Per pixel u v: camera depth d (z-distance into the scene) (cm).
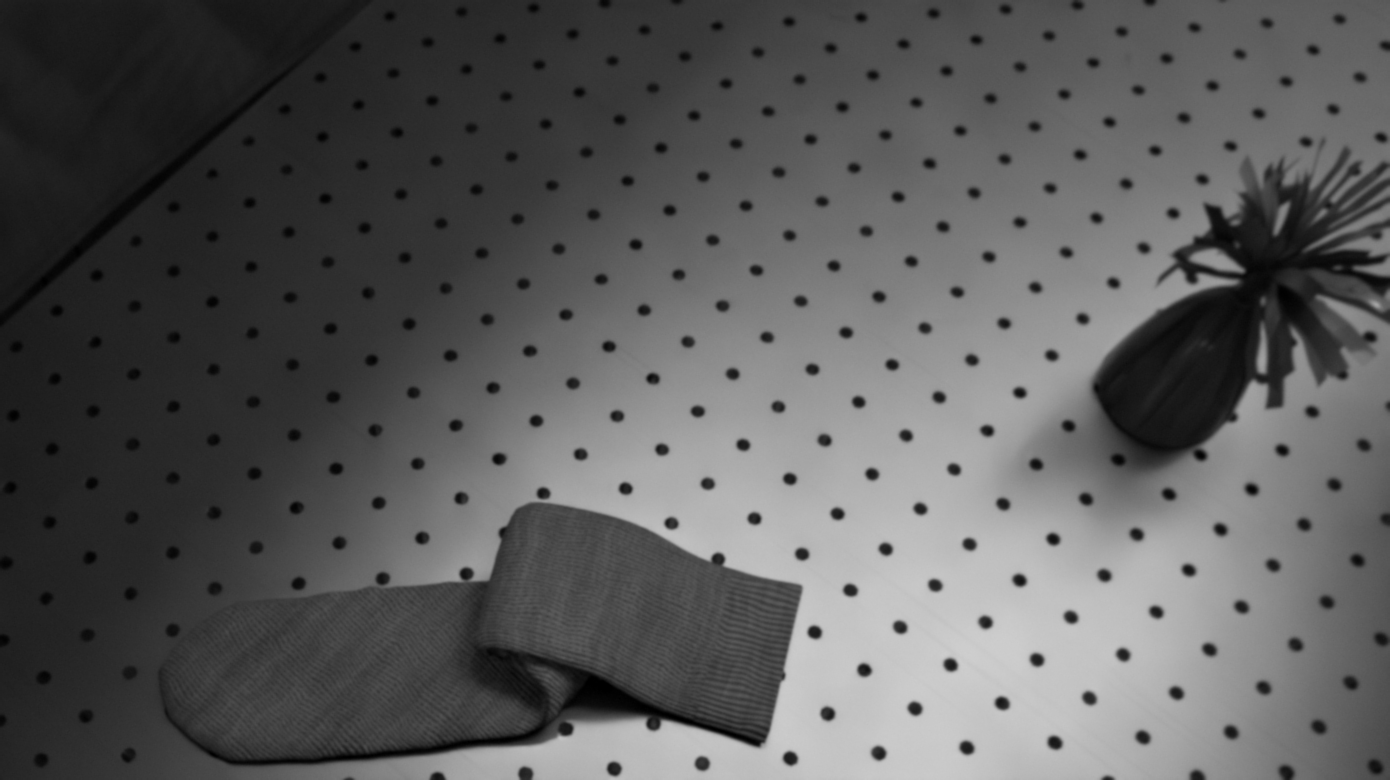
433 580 53.5
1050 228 58.4
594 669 49.5
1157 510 54.0
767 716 50.7
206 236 59.1
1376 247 57.8
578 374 56.4
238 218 59.2
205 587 53.6
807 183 59.4
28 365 57.0
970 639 52.4
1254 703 51.4
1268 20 61.9
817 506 54.3
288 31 60.1
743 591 52.3
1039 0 62.4
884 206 58.9
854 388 56.0
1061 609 52.7
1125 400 54.2
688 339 57.2
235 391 56.4
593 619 49.7
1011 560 53.4
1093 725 51.2
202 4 55.4
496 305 57.6
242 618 52.3
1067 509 54.1
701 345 56.8
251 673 51.5
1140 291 57.3
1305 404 55.5
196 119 59.6
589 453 55.2
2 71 49.9
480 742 51.4
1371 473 54.4
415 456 55.3
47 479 55.2
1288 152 59.5
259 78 60.9
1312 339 47.3
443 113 60.9
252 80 60.7
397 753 51.3
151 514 54.7
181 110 58.5
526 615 49.5
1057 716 51.3
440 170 59.9
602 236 58.6
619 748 51.2
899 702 51.6
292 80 61.6
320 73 61.8
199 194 59.7
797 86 61.1
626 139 60.3
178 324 57.5
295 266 58.4
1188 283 57.4
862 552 53.6
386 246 58.6
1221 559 53.3
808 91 61.0
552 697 49.8
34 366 57.0
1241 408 55.4
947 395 55.9
